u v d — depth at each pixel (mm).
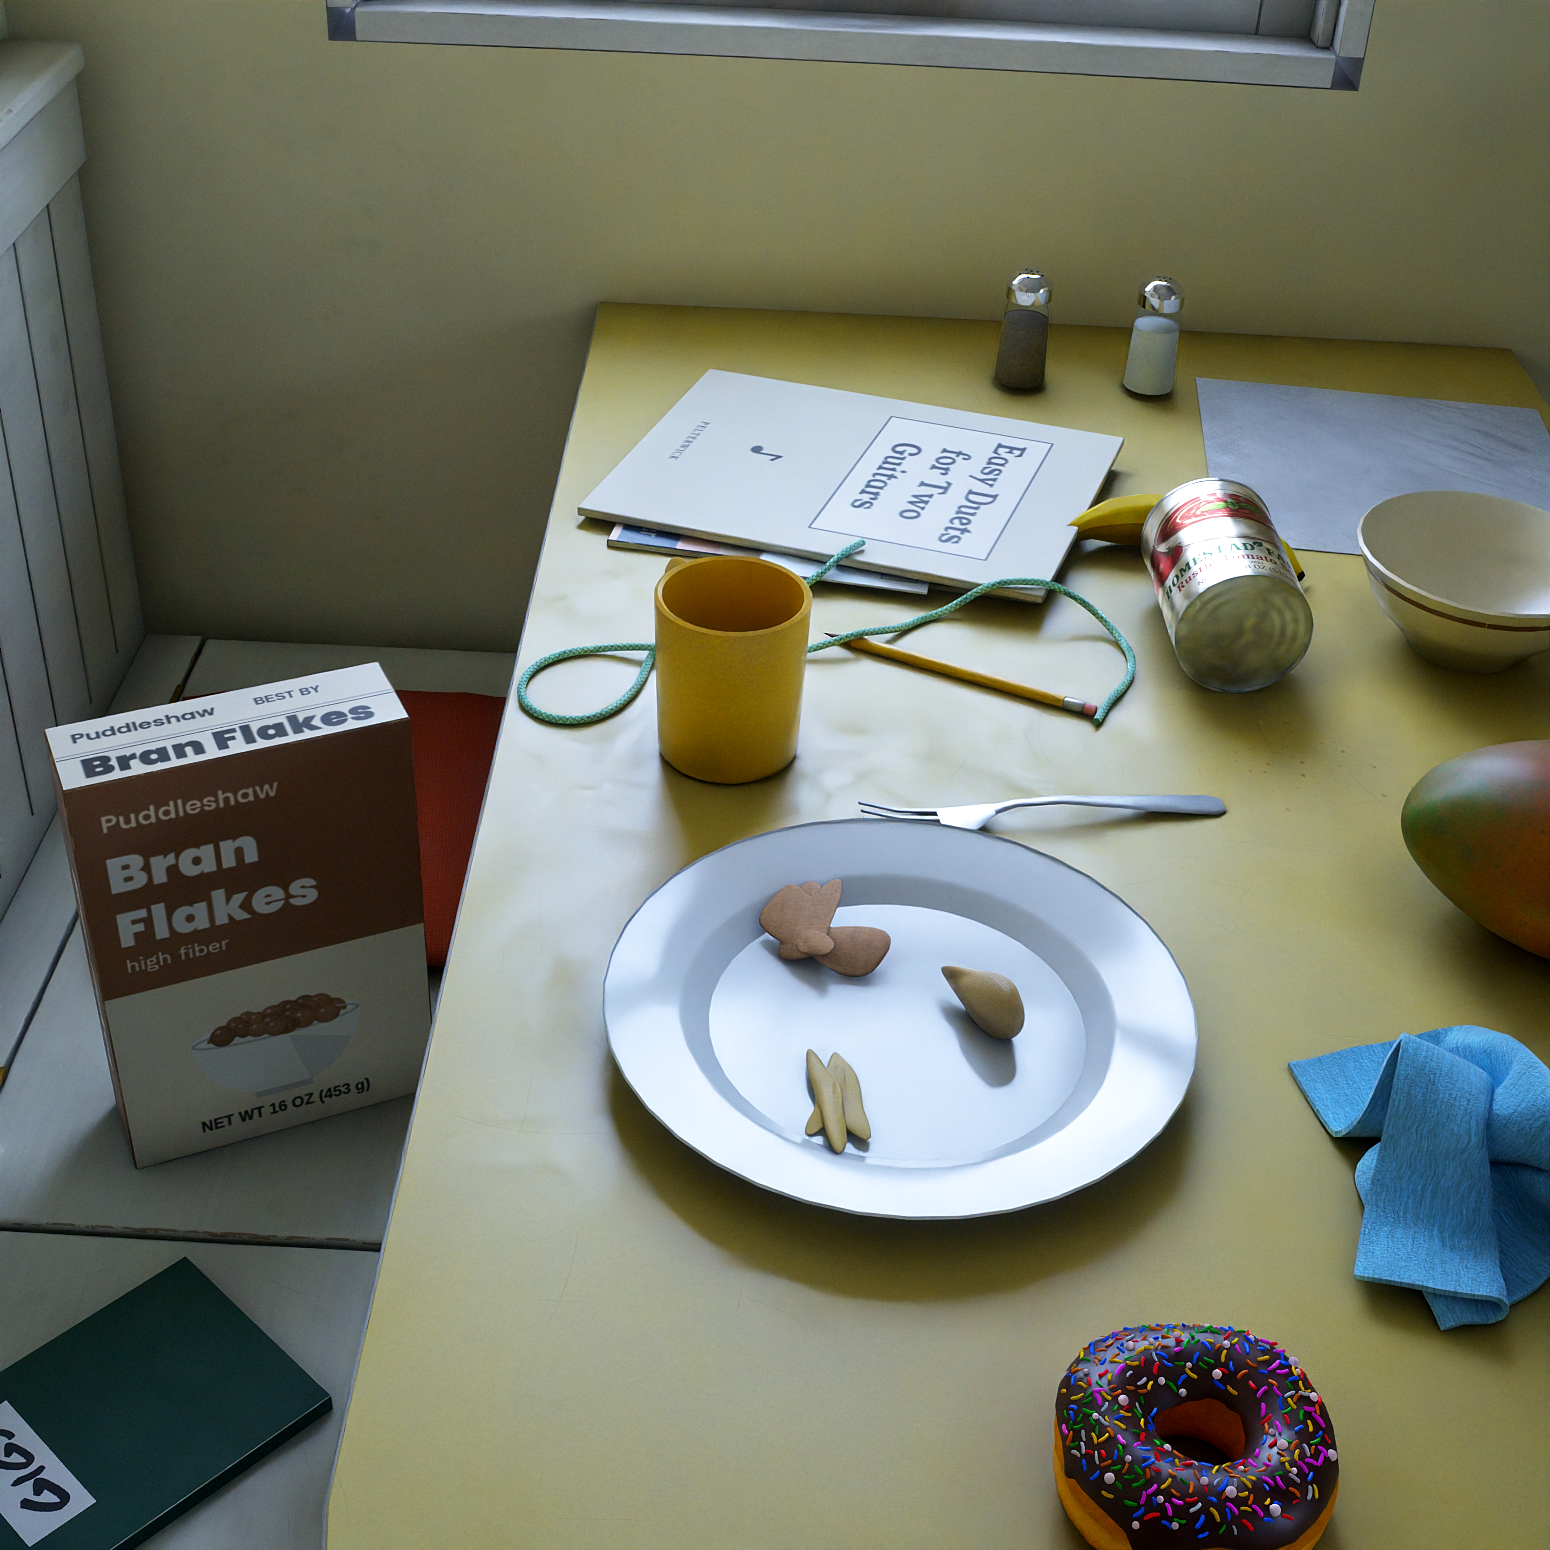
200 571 1778
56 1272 1212
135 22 1510
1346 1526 744
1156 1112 887
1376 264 1597
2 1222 1243
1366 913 1037
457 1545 724
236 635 1815
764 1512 741
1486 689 1215
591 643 1214
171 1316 1174
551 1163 876
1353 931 1025
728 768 1094
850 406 1456
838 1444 766
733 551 1300
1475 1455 772
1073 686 1198
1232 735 1163
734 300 1627
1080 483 1365
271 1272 1220
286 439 1704
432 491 1729
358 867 1227
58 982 1419
